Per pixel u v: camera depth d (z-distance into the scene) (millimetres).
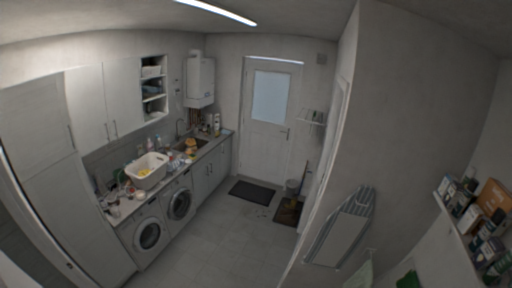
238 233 2421
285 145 3095
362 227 890
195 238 2263
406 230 836
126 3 694
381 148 759
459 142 542
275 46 2429
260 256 2103
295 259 1279
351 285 862
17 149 480
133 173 1749
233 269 1909
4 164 351
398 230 861
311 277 1319
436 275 506
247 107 3082
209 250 2122
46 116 646
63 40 848
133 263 1520
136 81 1505
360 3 542
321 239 1040
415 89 588
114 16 879
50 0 304
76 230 909
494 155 349
